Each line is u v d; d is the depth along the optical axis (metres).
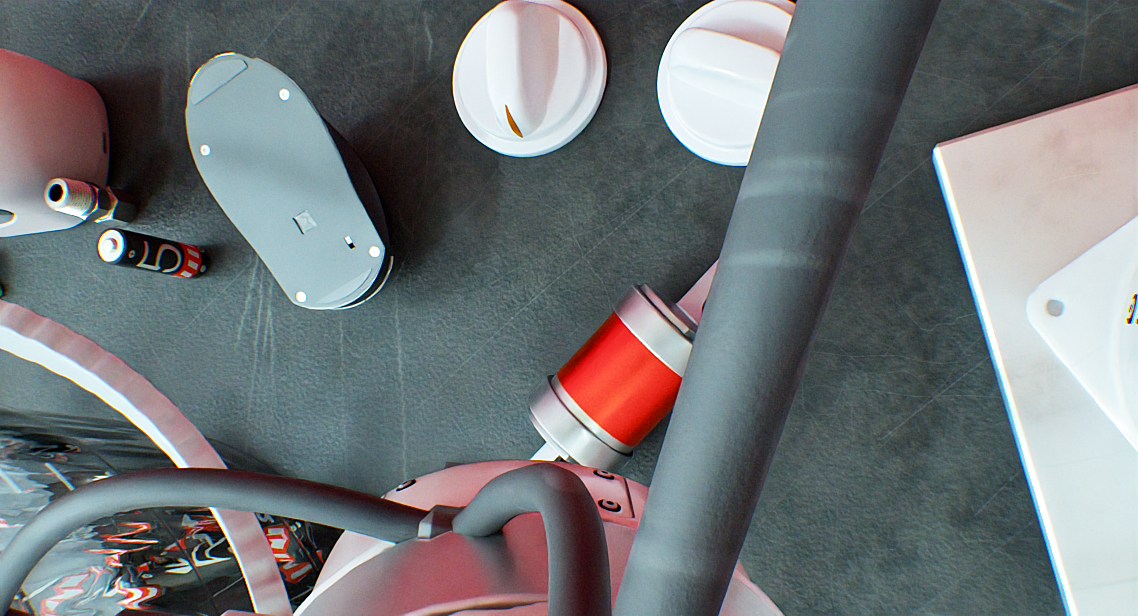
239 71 0.375
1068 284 0.307
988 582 0.329
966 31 0.344
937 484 0.336
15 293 0.471
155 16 0.457
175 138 0.448
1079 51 0.332
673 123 0.370
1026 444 0.311
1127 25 0.328
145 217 0.450
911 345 0.342
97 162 0.445
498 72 0.368
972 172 0.322
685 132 0.368
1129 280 0.300
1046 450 0.310
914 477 0.338
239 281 0.431
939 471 0.336
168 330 0.441
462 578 0.111
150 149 0.452
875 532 0.341
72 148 0.429
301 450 0.415
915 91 0.348
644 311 0.333
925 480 0.337
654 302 0.336
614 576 0.112
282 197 0.384
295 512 0.126
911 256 0.344
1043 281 0.309
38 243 0.469
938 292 0.340
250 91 0.376
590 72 0.381
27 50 0.480
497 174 0.396
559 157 0.388
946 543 0.334
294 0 0.433
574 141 0.387
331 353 0.414
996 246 0.319
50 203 0.418
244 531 0.265
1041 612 0.323
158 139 0.451
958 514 0.333
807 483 0.349
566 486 0.090
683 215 0.371
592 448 0.338
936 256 0.341
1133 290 0.290
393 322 0.406
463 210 0.400
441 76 0.407
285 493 0.126
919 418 0.339
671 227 0.372
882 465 0.342
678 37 0.353
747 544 0.354
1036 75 0.336
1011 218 0.318
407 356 0.403
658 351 0.330
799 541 0.349
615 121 0.382
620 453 0.343
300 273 0.390
